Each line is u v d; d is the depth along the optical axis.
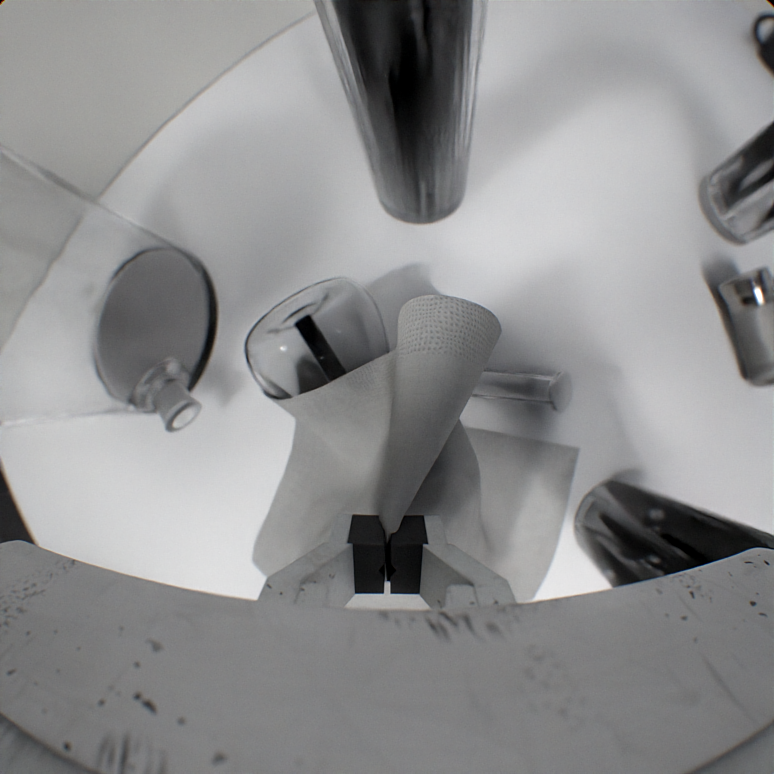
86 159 0.239
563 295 0.230
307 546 0.214
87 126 0.212
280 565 0.234
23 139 0.169
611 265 0.225
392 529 0.092
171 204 0.271
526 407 0.233
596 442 0.227
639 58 0.213
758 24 0.141
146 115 0.251
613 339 0.225
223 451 0.262
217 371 0.263
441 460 0.159
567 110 0.226
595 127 0.223
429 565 0.084
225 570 0.263
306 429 0.247
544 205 0.231
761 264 0.203
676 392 0.218
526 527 0.232
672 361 0.218
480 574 0.072
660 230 0.218
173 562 0.270
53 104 0.168
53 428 0.292
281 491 0.254
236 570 0.261
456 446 0.172
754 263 0.204
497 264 0.236
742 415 0.208
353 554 0.087
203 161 0.268
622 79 0.217
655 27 0.207
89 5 0.118
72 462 0.288
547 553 0.229
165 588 0.053
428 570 0.084
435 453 0.100
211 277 0.264
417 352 0.104
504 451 0.234
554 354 0.231
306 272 0.253
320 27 0.255
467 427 0.237
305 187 0.254
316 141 0.253
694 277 0.214
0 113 0.133
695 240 0.213
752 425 0.206
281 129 0.258
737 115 0.198
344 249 0.250
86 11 0.121
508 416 0.235
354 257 0.249
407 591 0.090
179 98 0.261
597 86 0.221
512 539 0.233
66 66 0.149
